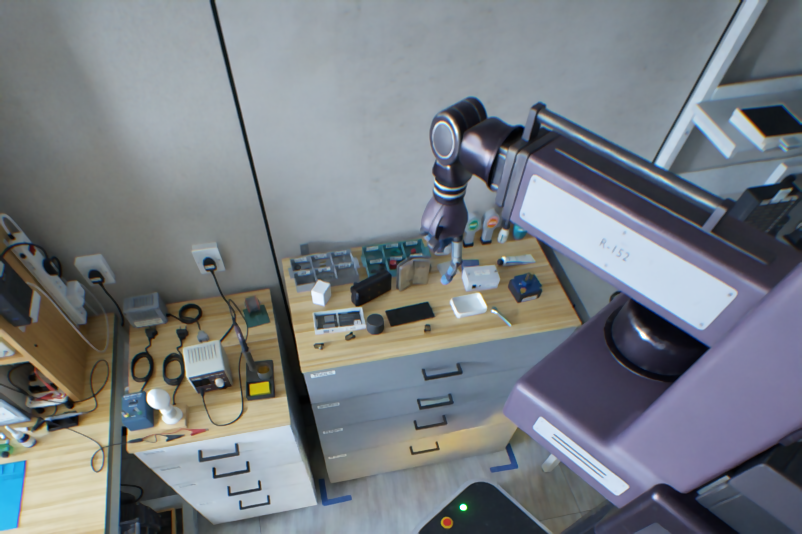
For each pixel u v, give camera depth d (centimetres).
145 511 169.9
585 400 59.3
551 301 133.4
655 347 57.5
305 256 138.6
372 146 119.8
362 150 120.2
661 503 52.8
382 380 135.8
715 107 121.4
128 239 129.1
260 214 130.4
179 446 129.5
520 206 61.8
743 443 42.6
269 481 163.5
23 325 107.1
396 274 137.3
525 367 145.7
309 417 218.2
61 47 90.5
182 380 135.5
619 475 57.1
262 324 144.3
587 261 59.4
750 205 139.8
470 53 105.5
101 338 142.7
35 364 115.2
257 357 139.1
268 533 193.1
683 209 51.3
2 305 101.1
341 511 197.2
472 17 99.6
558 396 59.6
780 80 121.8
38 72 93.1
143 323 142.3
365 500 199.4
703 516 51.2
